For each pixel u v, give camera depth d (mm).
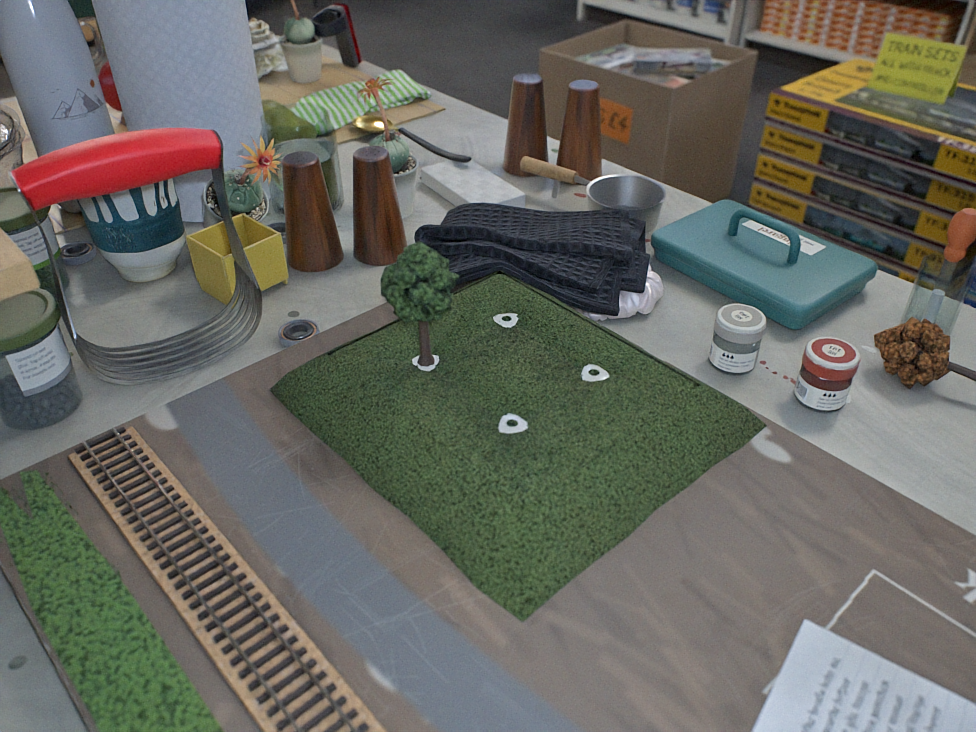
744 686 383
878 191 1826
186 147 533
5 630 438
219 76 722
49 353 541
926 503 504
